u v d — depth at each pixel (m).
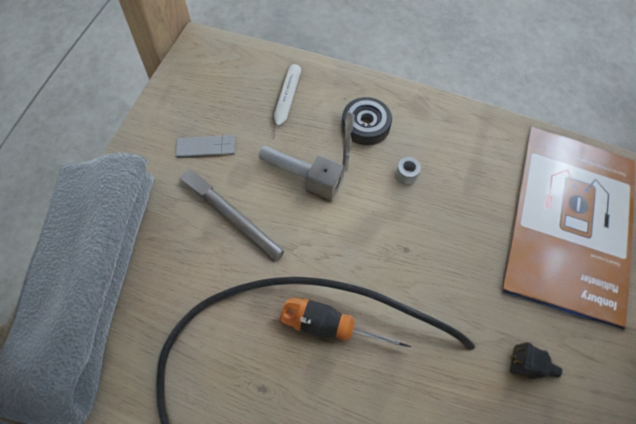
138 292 0.521
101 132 0.876
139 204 0.545
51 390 0.418
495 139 0.611
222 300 0.519
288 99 0.616
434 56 0.960
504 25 1.004
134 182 0.519
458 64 0.952
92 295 0.457
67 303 0.452
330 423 0.467
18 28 1.001
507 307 0.518
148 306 0.515
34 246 0.778
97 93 0.916
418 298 0.522
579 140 0.613
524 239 0.543
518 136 0.613
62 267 0.495
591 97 0.924
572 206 0.562
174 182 0.580
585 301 0.512
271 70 0.655
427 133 0.613
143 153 0.597
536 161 0.588
